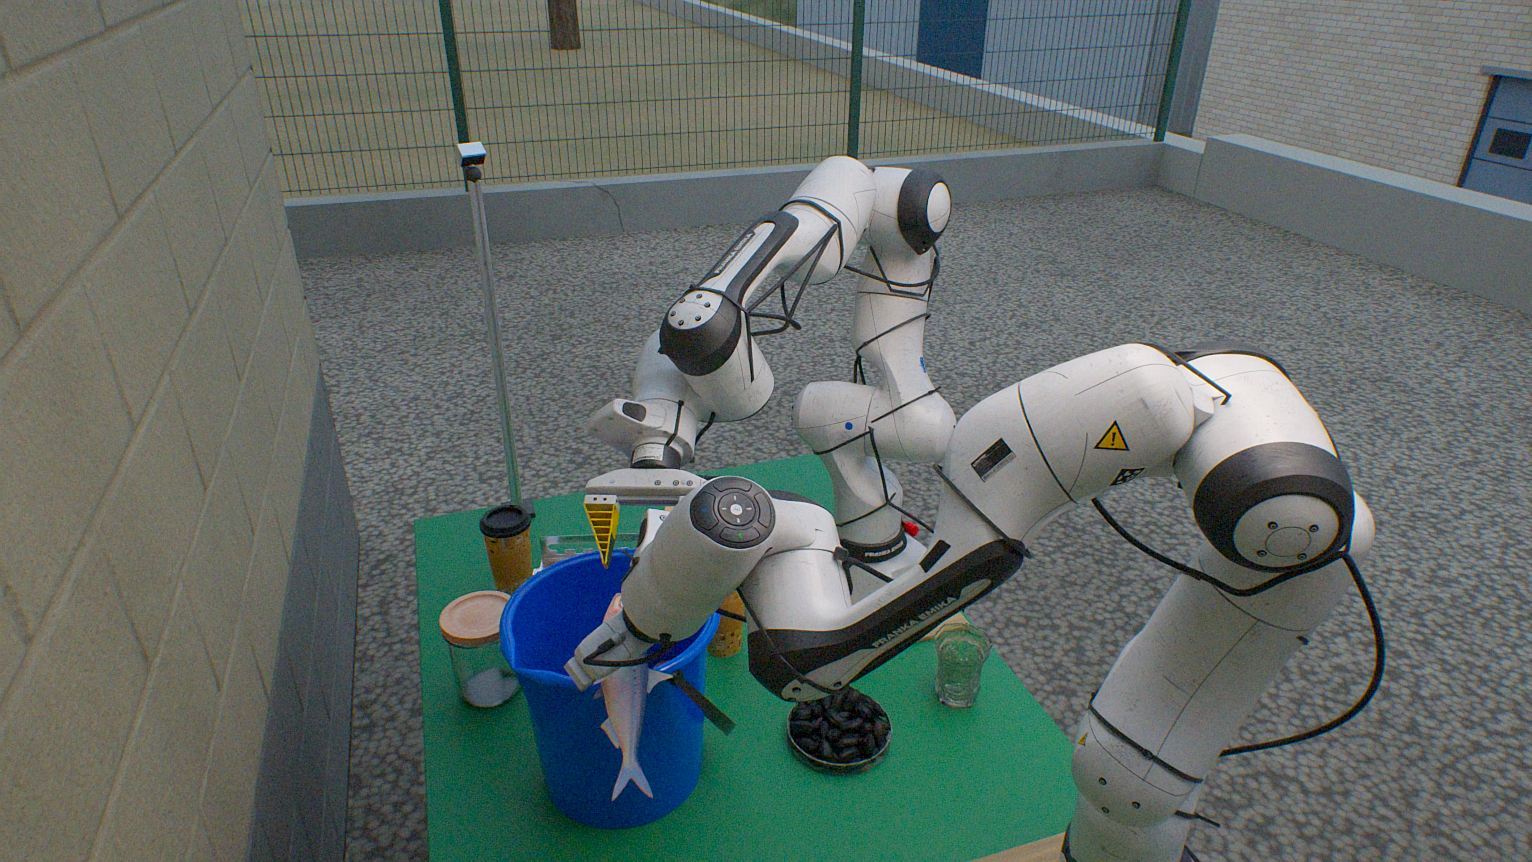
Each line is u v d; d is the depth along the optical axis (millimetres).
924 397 1466
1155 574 2972
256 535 1704
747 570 829
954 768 1353
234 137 2073
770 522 815
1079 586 2915
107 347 1119
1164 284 5331
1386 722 2438
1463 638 2725
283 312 2333
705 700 1170
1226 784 2257
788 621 824
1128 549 3089
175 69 1653
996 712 1449
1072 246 5940
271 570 1772
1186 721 866
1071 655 2642
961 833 1258
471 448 3639
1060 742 1398
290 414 2216
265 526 1778
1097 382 737
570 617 1348
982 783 1330
